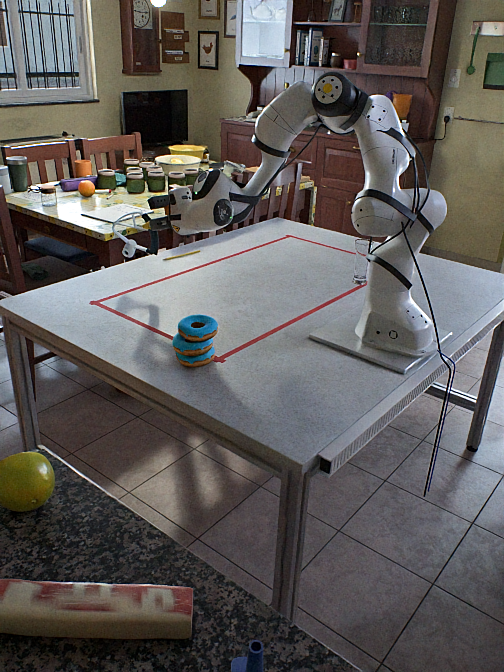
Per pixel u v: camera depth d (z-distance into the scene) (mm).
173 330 1597
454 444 2412
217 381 1368
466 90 4060
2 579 654
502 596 1747
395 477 2211
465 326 1698
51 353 2564
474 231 4339
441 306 1824
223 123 4878
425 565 1840
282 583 1301
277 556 1265
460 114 4135
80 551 739
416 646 1590
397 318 1498
